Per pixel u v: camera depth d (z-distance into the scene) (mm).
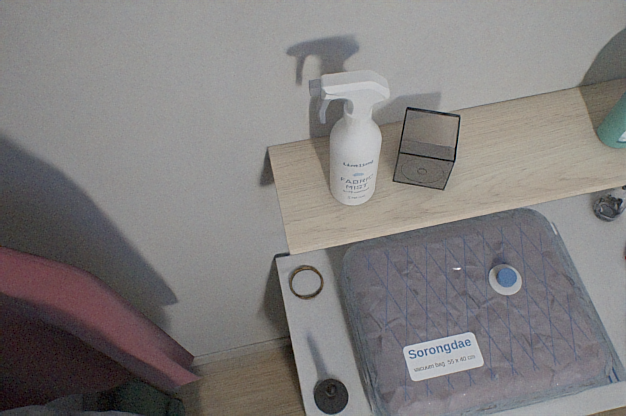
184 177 813
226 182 851
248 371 1828
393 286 946
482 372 872
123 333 698
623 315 1053
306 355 1036
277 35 600
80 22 529
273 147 785
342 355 1034
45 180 745
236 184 863
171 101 658
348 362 1027
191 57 601
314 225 722
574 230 1143
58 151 696
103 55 572
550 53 735
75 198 801
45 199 786
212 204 904
